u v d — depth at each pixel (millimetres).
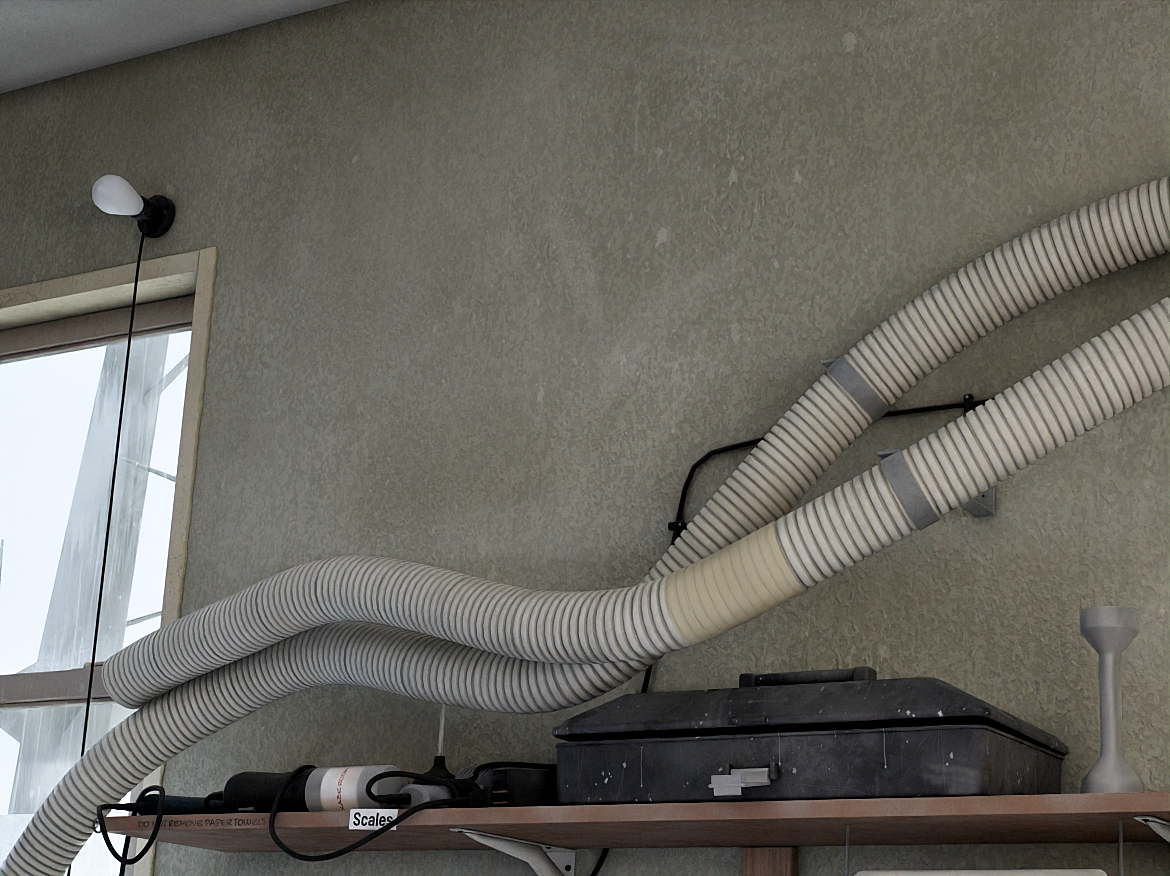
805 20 2858
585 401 2881
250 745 3028
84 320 3551
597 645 2390
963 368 2597
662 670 2706
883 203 2718
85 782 2960
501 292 3008
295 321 3201
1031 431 2235
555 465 2878
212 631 2827
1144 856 2325
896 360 2498
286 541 3094
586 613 2398
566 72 3053
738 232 2823
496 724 2817
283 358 3194
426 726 2875
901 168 2718
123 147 3508
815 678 2424
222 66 3435
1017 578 2488
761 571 2296
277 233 3270
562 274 2959
